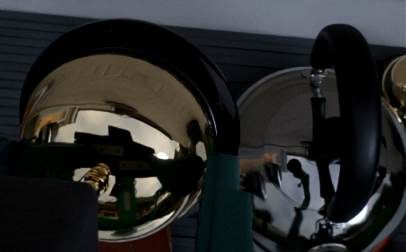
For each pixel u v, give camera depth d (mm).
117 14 559
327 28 357
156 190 173
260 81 454
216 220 144
